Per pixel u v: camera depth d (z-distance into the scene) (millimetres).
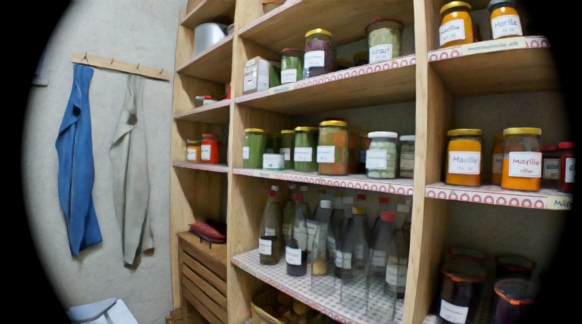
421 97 466
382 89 671
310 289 708
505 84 538
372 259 786
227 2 1129
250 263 873
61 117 961
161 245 1332
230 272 925
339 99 807
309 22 811
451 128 679
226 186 1565
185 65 1243
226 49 1042
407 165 611
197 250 1208
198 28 1236
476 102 666
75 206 960
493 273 623
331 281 760
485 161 651
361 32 862
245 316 983
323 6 713
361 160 805
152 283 1290
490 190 395
